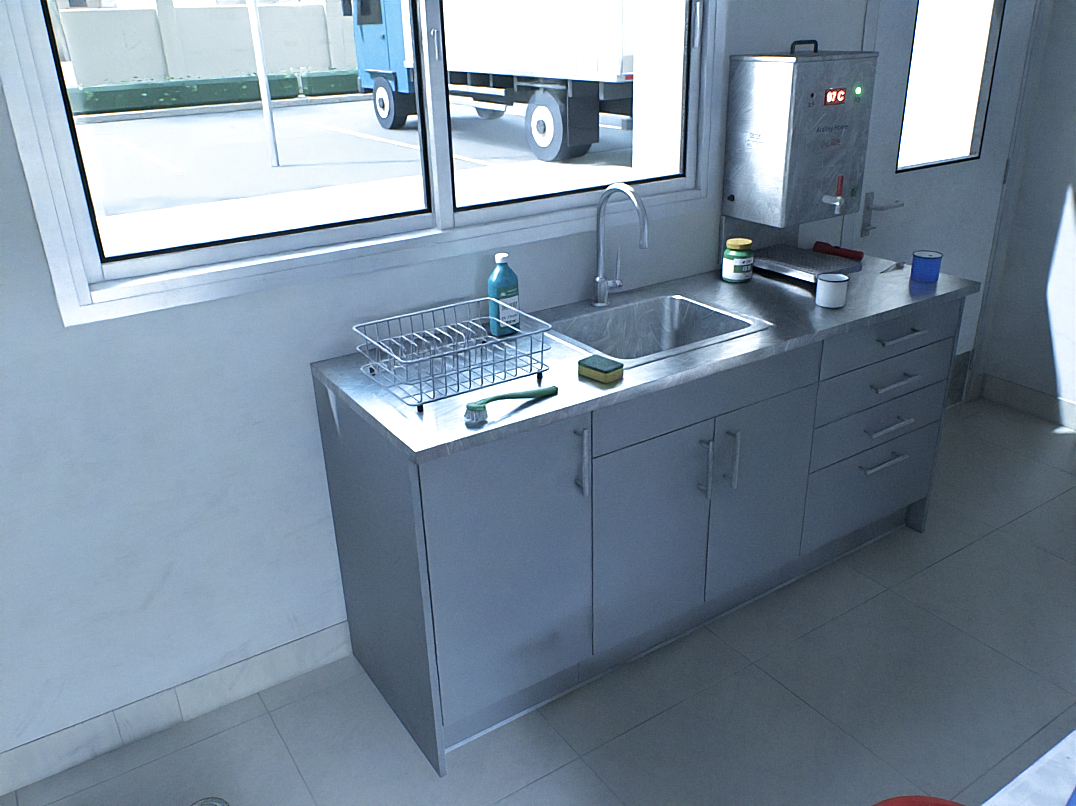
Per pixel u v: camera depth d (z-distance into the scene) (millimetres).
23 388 1851
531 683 2198
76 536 2015
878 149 3112
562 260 2515
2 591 1964
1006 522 3101
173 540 2148
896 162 3191
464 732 2218
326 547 2397
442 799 2072
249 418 2152
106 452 1990
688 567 2393
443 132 2204
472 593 1989
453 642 2006
